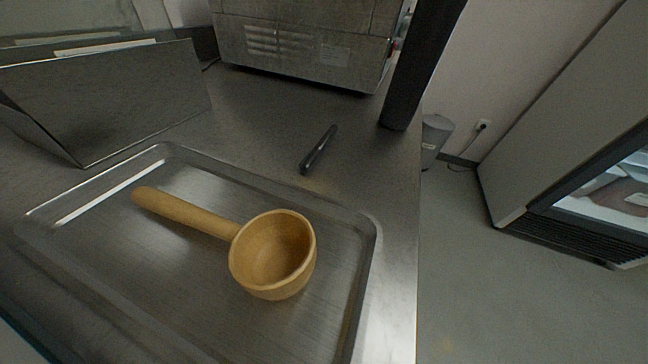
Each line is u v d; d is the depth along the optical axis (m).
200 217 0.170
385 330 0.150
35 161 0.252
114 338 0.135
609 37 0.910
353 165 0.293
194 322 0.144
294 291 0.135
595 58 0.942
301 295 0.162
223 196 0.231
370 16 0.378
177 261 0.174
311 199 0.215
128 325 0.122
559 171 0.923
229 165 0.239
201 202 0.223
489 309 0.918
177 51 0.300
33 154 0.261
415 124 0.406
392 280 0.177
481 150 1.587
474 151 1.613
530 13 1.060
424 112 1.577
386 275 0.180
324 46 0.442
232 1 0.460
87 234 0.186
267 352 0.135
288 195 0.226
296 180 0.261
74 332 0.136
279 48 0.486
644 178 0.914
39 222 0.179
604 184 1.031
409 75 0.312
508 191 1.192
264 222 0.171
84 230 0.189
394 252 0.197
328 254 0.189
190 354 0.119
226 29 0.509
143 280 0.162
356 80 0.461
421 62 0.295
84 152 0.240
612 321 0.919
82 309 0.146
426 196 1.425
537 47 1.126
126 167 0.232
